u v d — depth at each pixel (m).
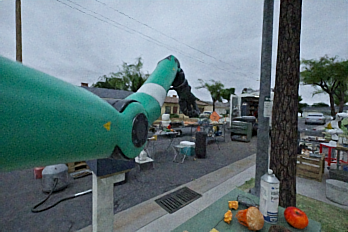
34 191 2.414
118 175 0.683
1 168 0.104
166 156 4.420
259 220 0.560
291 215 0.577
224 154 4.751
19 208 1.998
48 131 0.115
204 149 4.175
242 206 0.706
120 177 0.689
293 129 1.183
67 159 0.150
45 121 0.112
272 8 2.210
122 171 0.684
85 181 2.784
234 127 6.923
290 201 1.189
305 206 2.163
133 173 3.180
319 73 8.823
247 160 4.205
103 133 0.172
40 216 1.857
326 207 2.149
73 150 0.145
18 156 0.105
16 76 0.101
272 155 1.285
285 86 1.207
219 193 2.443
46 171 2.324
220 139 7.357
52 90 0.122
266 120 2.262
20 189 2.466
